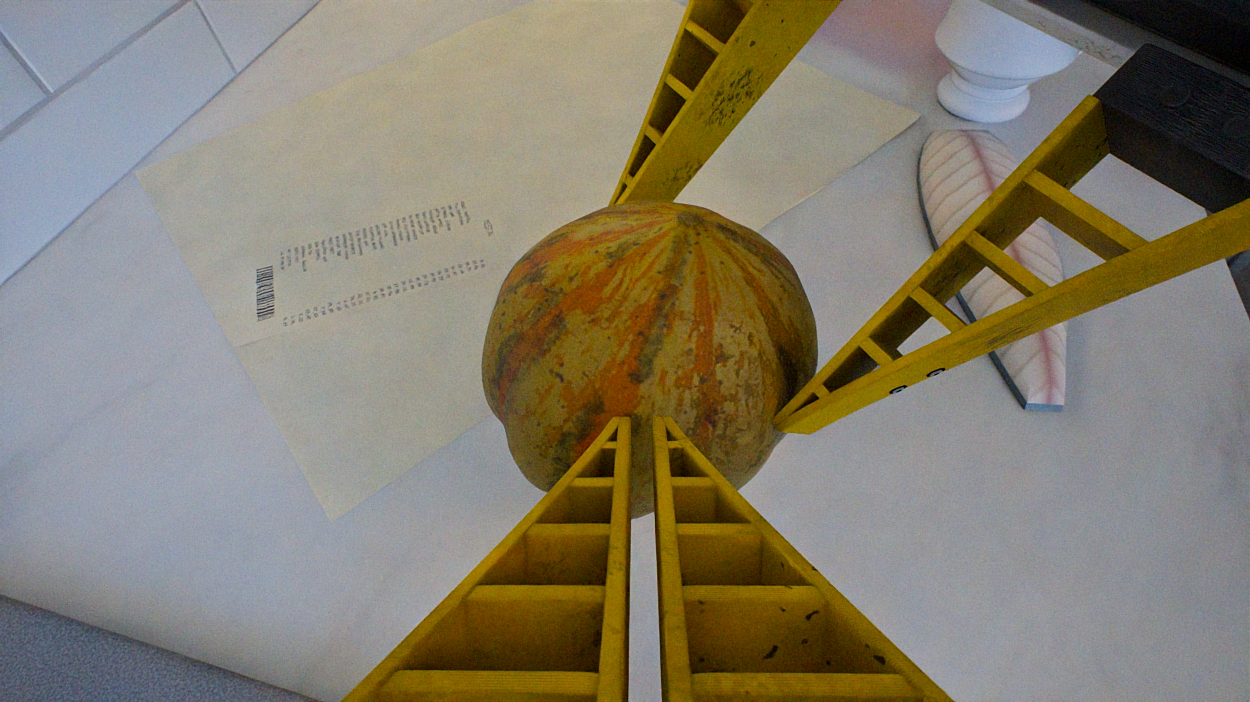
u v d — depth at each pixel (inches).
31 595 10.28
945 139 14.87
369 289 13.89
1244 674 8.53
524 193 15.54
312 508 10.88
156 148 17.82
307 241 14.97
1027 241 12.59
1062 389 10.91
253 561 10.38
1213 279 12.60
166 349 13.28
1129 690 8.51
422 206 15.48
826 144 15.94
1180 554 9.51
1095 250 5.56
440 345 12.83
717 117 7.97
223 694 8.88
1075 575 9.43
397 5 22.22
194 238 15.34
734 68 7.56
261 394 12.39
